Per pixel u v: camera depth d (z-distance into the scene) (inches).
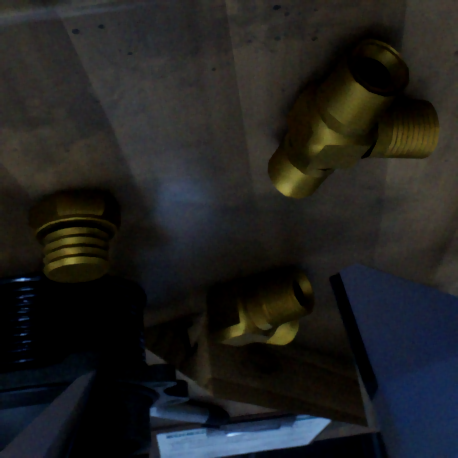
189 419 27.98
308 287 16.24
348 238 15.22
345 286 4.43
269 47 9.07
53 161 10.84
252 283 16.38
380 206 13.95
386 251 16.23
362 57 9.06
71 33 8.35
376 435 186.24
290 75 9.67
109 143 10.59
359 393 25.89
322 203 13.47
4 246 13.28
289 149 10.27
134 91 9.52
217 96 9.88
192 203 12.74
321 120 9.46
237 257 15.35
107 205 11.83
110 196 12.09
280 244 15.02
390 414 2.56
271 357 20.71
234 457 206.18
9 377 13.32
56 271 11.48
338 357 24.98
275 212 13.55
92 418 4.38
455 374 2.61
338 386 24.39
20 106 9.49
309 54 9.31
